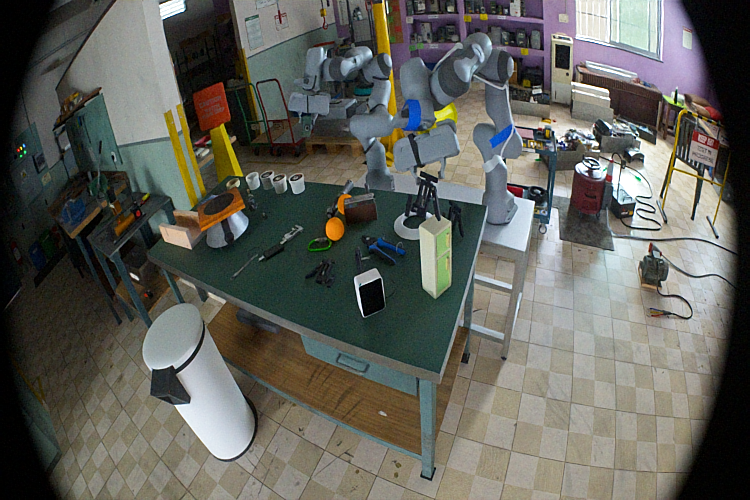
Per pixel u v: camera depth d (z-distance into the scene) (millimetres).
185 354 1219
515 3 4411
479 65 1003
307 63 1479
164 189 2150
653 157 3102
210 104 2149
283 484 1456
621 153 3231
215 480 1474
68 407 1797
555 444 1338
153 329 1328
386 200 1556
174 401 1247
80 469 1412
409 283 1151
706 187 2462
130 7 1405
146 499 1349
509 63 1113
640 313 1698
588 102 3880
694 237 1996
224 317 2092
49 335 2500
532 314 1951
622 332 1653
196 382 1285
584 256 2200
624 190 2468
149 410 1815
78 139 2879
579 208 2477
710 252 1807
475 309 2081
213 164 4873
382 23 3265
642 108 3658
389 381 1063
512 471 1313
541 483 1224
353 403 1539
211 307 2494
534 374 1655
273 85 4852
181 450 1605
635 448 1138
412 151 957
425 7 5564
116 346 2289
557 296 2002
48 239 3958
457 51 1051
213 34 6822
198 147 2844
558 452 1303
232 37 7254
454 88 893
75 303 2867
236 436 1529
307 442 1621
